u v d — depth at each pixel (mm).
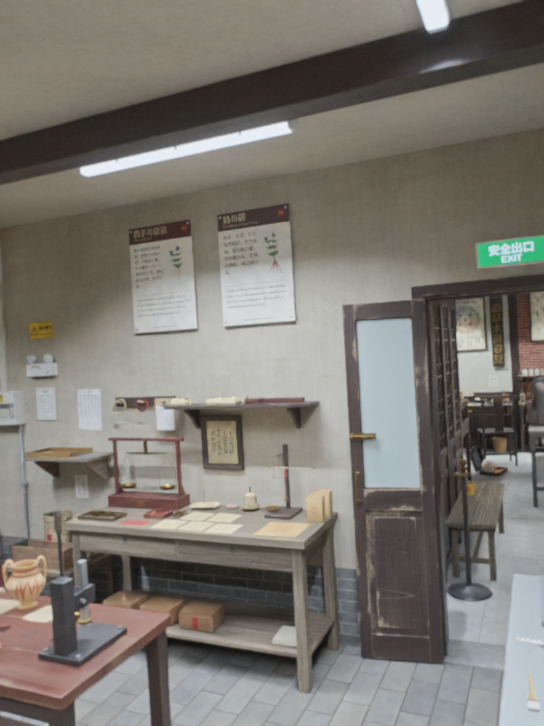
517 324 9911
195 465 4066
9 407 4553
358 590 3488
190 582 4120
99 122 2648
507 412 9423
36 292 4575
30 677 1946
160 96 2515
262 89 2330
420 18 2028
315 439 3712
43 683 1905
